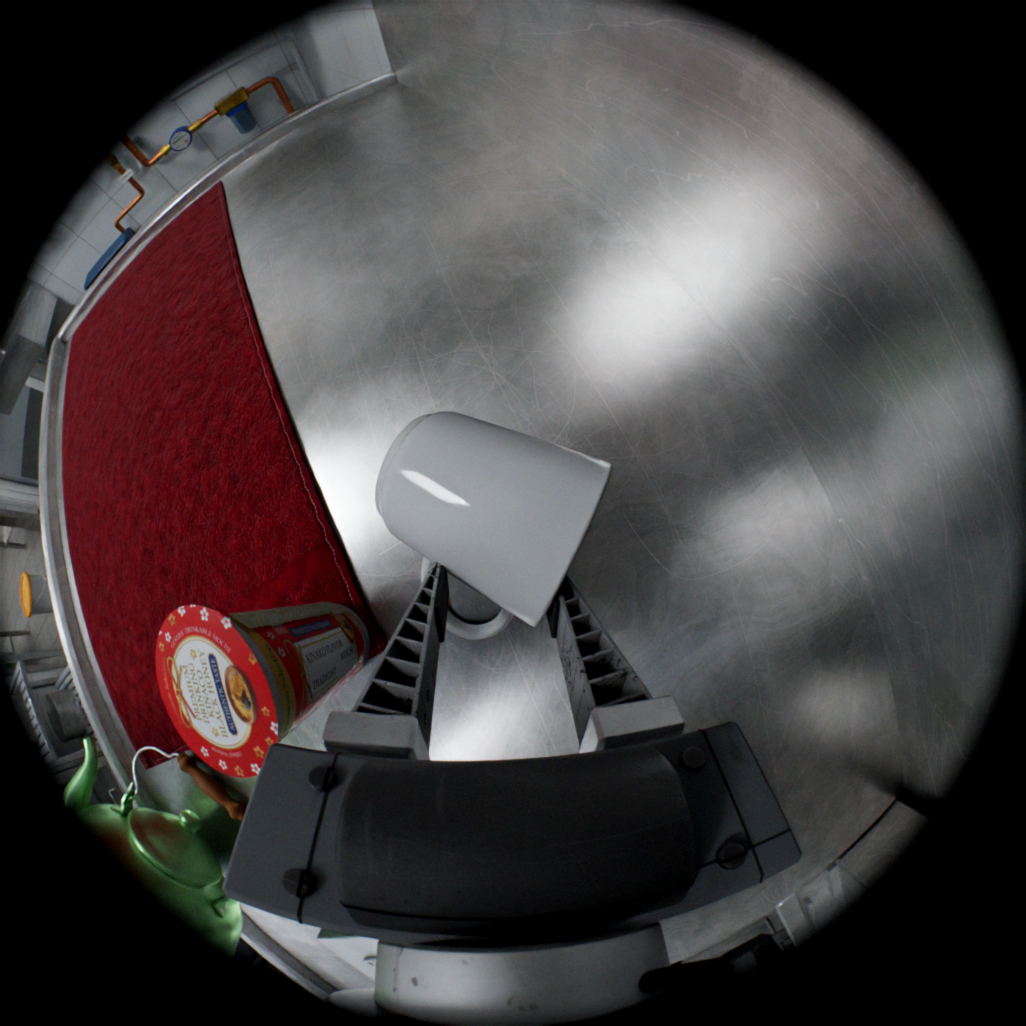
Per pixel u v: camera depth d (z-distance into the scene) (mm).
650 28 76
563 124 197
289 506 219
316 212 263
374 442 226
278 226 265
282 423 228
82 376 264
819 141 71
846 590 196
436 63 223
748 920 152
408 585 214
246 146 282
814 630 194
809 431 196
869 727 177
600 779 50
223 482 225
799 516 206
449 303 237
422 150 269
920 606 140
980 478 79
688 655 199
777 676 192
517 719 200
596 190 233
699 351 224
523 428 222
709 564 206
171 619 102
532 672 203
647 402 221
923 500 122
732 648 198
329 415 231
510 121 238
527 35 129
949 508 104
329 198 266
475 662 206
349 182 268
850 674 186
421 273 243
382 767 54
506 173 256
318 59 451
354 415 229
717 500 210
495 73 190
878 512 162
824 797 171
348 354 236
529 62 156
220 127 585
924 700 140
